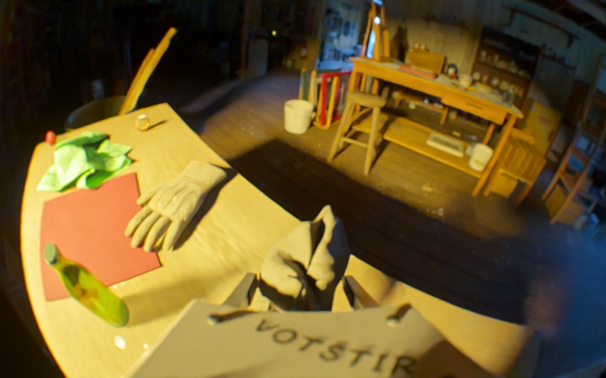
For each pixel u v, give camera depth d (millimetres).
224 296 212
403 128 2299
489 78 3093
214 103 2656
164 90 2822
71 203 204
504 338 146
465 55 3342
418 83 1718
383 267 1004
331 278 137
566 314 400
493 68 3089
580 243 940
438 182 1813
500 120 1392
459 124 3507
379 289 262
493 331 166
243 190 412
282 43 5704
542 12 2234
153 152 445
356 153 2089
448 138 2159
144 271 191
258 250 296
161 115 625
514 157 1458
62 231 142
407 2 3631
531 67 2612
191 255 252
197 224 308
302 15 4902
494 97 1645
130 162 385
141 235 229
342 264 152
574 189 1101
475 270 961
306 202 1395
